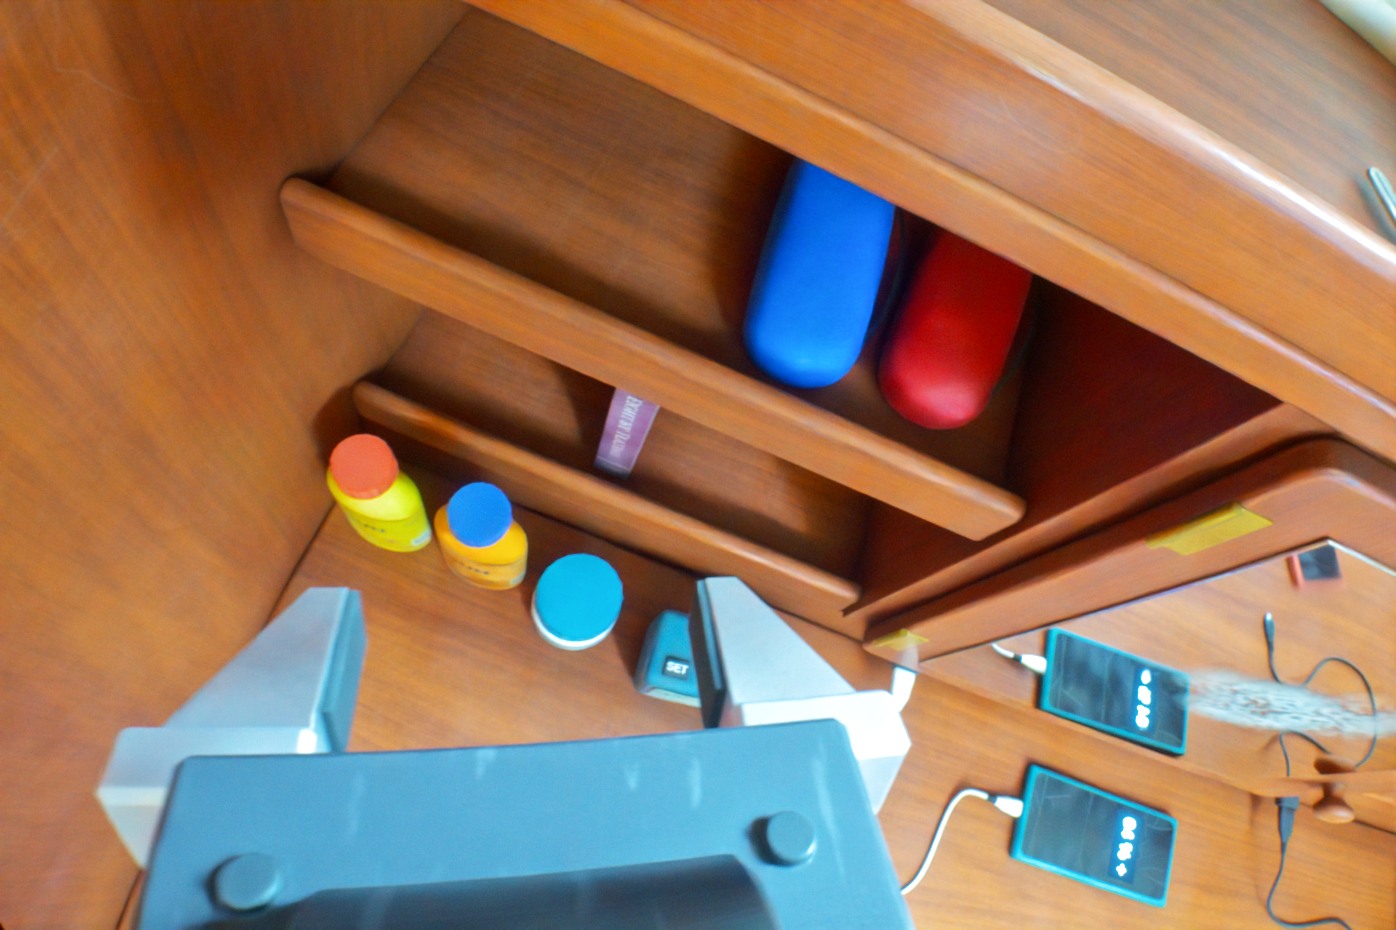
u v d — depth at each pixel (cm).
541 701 54.7
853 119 19.0
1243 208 17.9
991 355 40.2
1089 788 63.9
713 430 61.3
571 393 58.8
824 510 61.6
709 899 6.6
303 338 41.0
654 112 44.4
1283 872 67.4
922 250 44.5
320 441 48.9
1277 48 27.4
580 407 58.6
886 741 12.5
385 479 44.4
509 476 54.7
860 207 41.0
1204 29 26.1
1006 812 61.9
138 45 21.5
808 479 62.2
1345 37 30.0
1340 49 29.3
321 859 7.6
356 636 13.1
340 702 11.8
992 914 58.4
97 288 24.2
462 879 7.8
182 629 39.5
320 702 11.4
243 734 10.3
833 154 19.8
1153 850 63.4
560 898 6.5
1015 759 63.9
